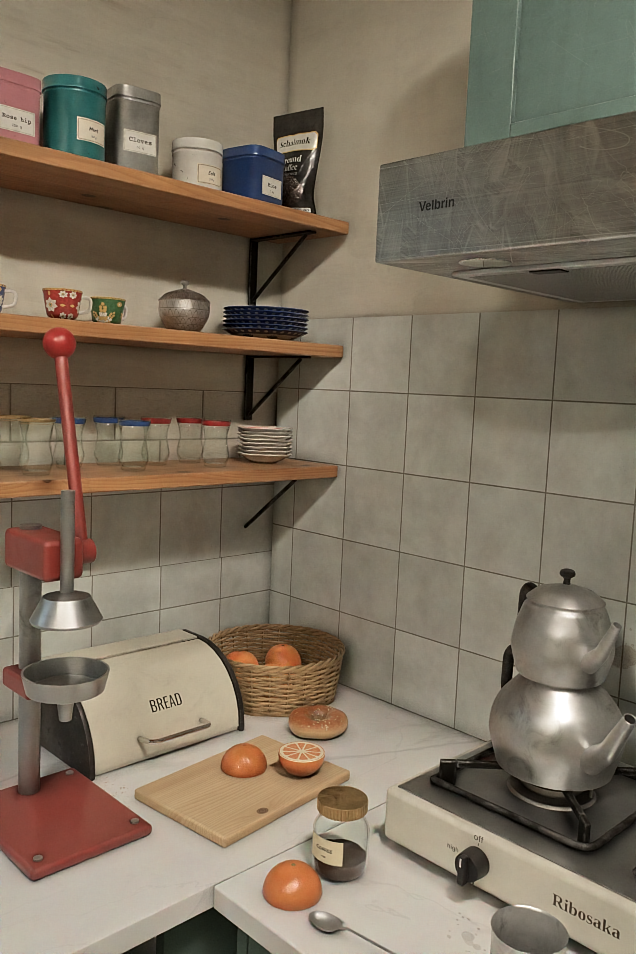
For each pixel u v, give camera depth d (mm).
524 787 1090
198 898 989
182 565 1675
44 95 1290
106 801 1157
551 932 847
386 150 1565
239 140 1674
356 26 1606
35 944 884
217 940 1072
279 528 1816
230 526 1752
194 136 1599
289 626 1756
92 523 1522
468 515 1455
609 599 1274
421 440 1523
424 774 1127
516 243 849
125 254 1522
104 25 1447
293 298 1766
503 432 1397
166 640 1493
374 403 1602
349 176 1636
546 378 1335
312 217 1551
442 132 1471
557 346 1318
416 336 1521
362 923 942
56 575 1066
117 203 1429
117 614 1580
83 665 1134
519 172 843
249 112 1684
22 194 1377
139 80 1505
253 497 1788
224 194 1405
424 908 975
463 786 1098
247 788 1212
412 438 1538
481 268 994
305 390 1738
